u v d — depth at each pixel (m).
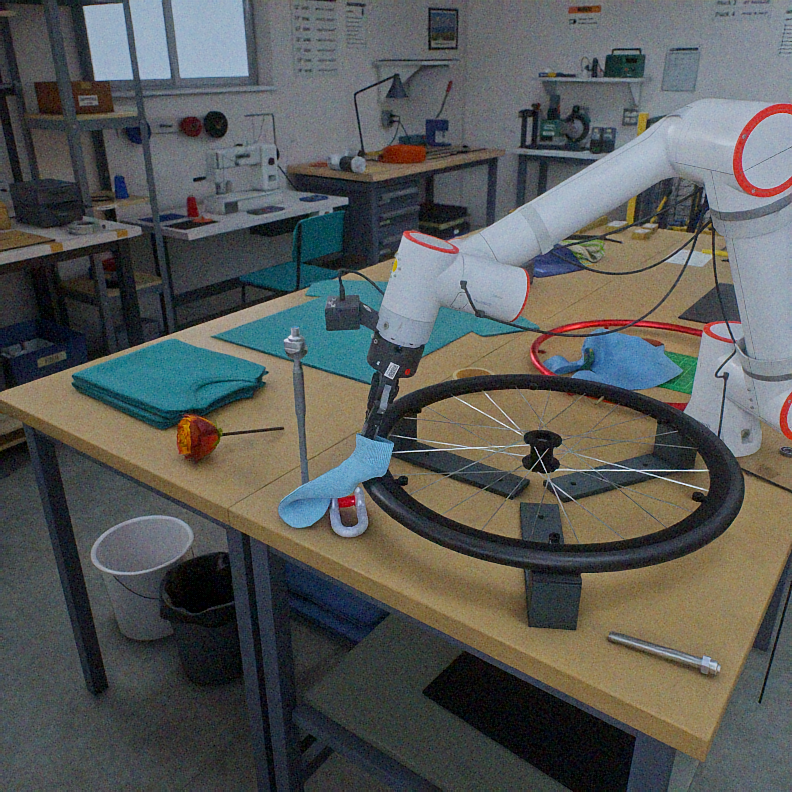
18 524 2.638
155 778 1.703
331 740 1.328
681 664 0.872
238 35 4.326
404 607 0.999
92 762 1.742
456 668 1.439
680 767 1.245
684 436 1.212
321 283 2.338
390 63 5.015
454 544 0.937
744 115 0.944
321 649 2.072
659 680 0.850
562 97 5.624
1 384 3.034
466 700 1.367
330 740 1.330
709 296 2.190
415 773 1.257
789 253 1.040
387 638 1.526
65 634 2.131
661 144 1.089
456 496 1.209
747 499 1.196
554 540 0.938
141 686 1.953
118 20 3.751
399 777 1.251
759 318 1.098
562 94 5.617
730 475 1.078
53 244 2.702
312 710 1.380
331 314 0.995
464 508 1.176
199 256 4.309
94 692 1.918
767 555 1.061
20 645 2.092
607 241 2.877
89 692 1.935
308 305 2.134
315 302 2.160
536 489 1.227
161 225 3.685
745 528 1.122
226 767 1.728
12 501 2.776
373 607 2.115
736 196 0.994
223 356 1.672
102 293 3.401
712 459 1.125
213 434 1.301
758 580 1.011
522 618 0.945
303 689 1.941
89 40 3.656
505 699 1.369
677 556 0.922
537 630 0.925
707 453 1.144
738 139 0.935
